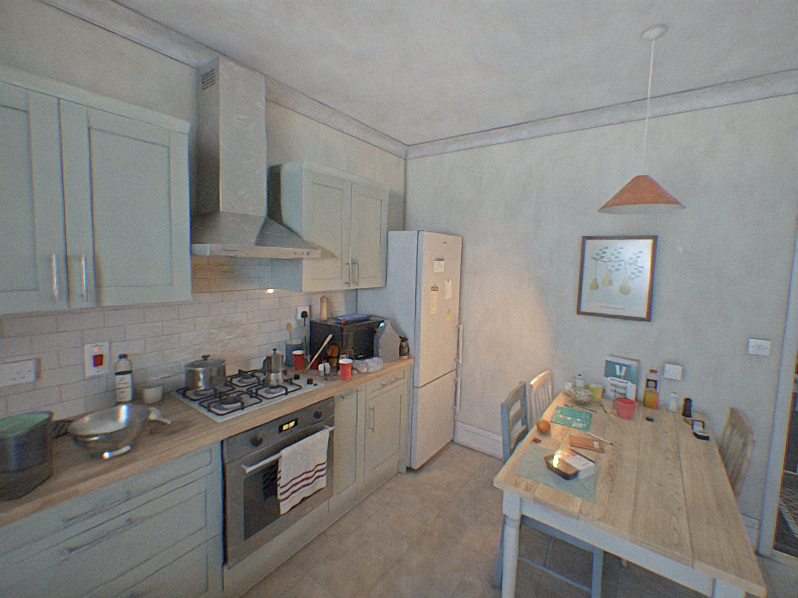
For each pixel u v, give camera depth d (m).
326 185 2.143
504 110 2.388
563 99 2.201
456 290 2.965
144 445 1.298
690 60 1.746
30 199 1.147
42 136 1.153
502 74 1.932
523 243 2.721
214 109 1.717
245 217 1.793
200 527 1.431
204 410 1.589
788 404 1.918
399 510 2.264
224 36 1.673
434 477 2.620
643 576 1.839
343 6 1.448
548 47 1.678
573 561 1.918
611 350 2.408
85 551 1.134
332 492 1.971
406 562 1.877
